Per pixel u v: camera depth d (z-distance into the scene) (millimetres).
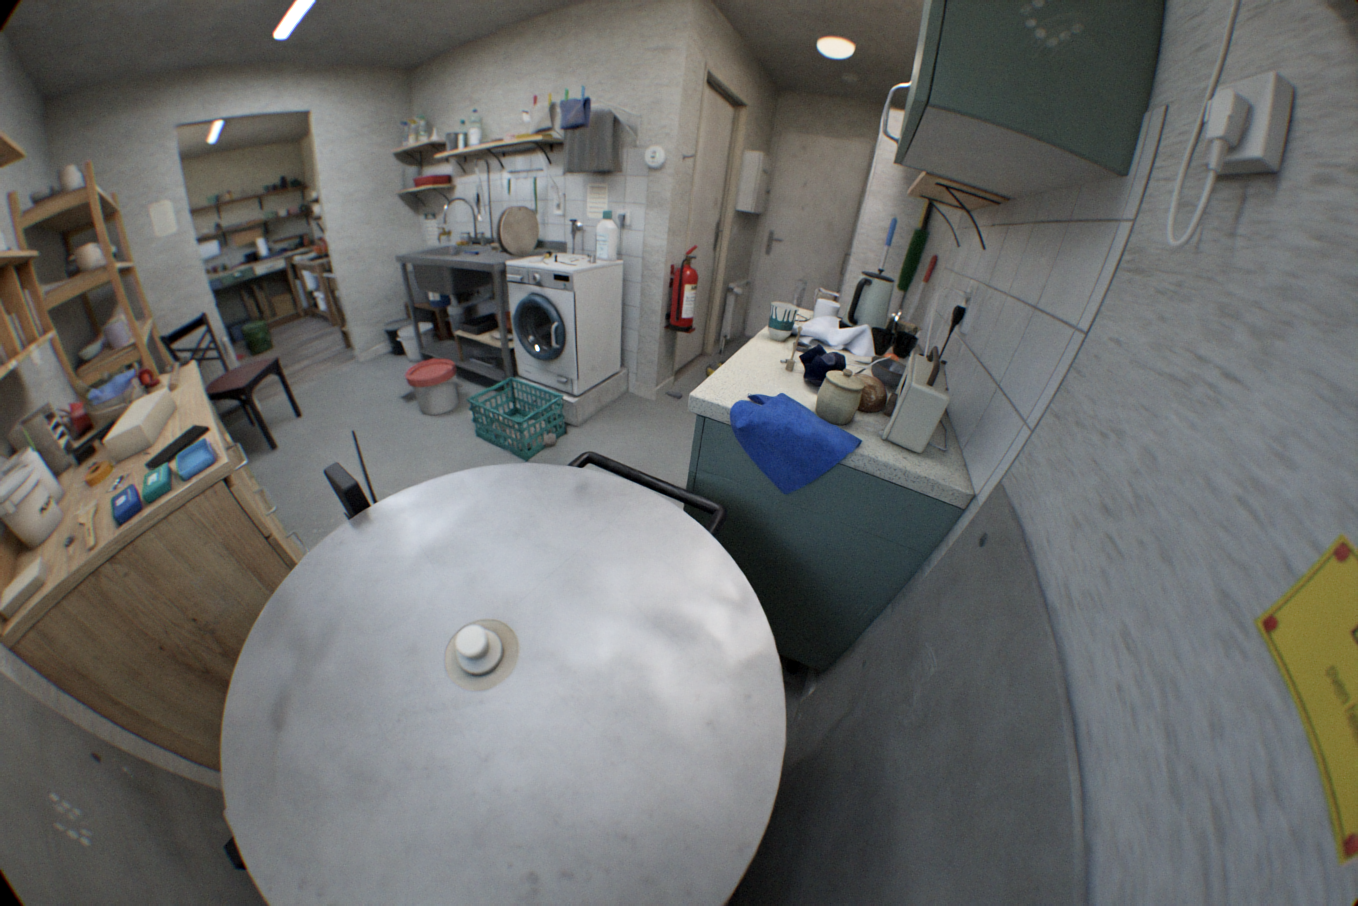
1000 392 537
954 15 233
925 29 275
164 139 655
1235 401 120
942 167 571
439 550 405
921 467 580
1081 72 198
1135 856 72
